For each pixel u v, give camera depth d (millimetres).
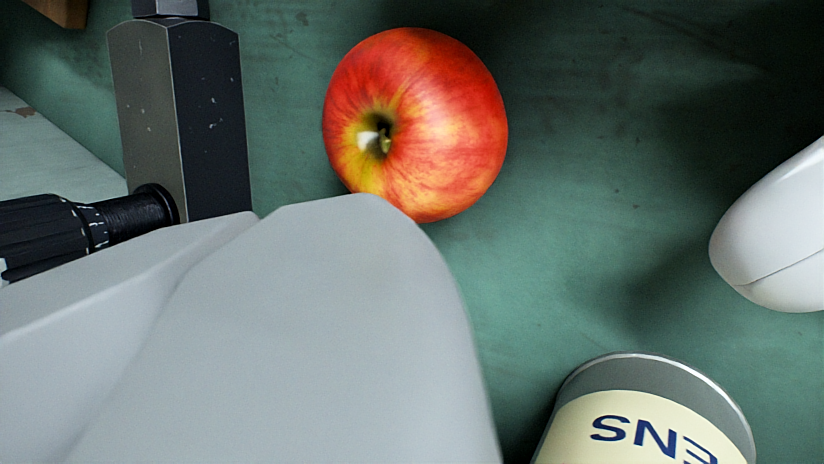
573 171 202
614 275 204
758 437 192
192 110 245
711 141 179
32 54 350
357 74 171
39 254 194
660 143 186
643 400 174
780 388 185
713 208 183
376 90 168
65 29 328
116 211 231
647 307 201
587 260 207
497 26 204
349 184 186
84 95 334
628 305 204
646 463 146
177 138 240
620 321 207
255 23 258
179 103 238
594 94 193
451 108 164
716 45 172
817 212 121
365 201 62
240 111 271
